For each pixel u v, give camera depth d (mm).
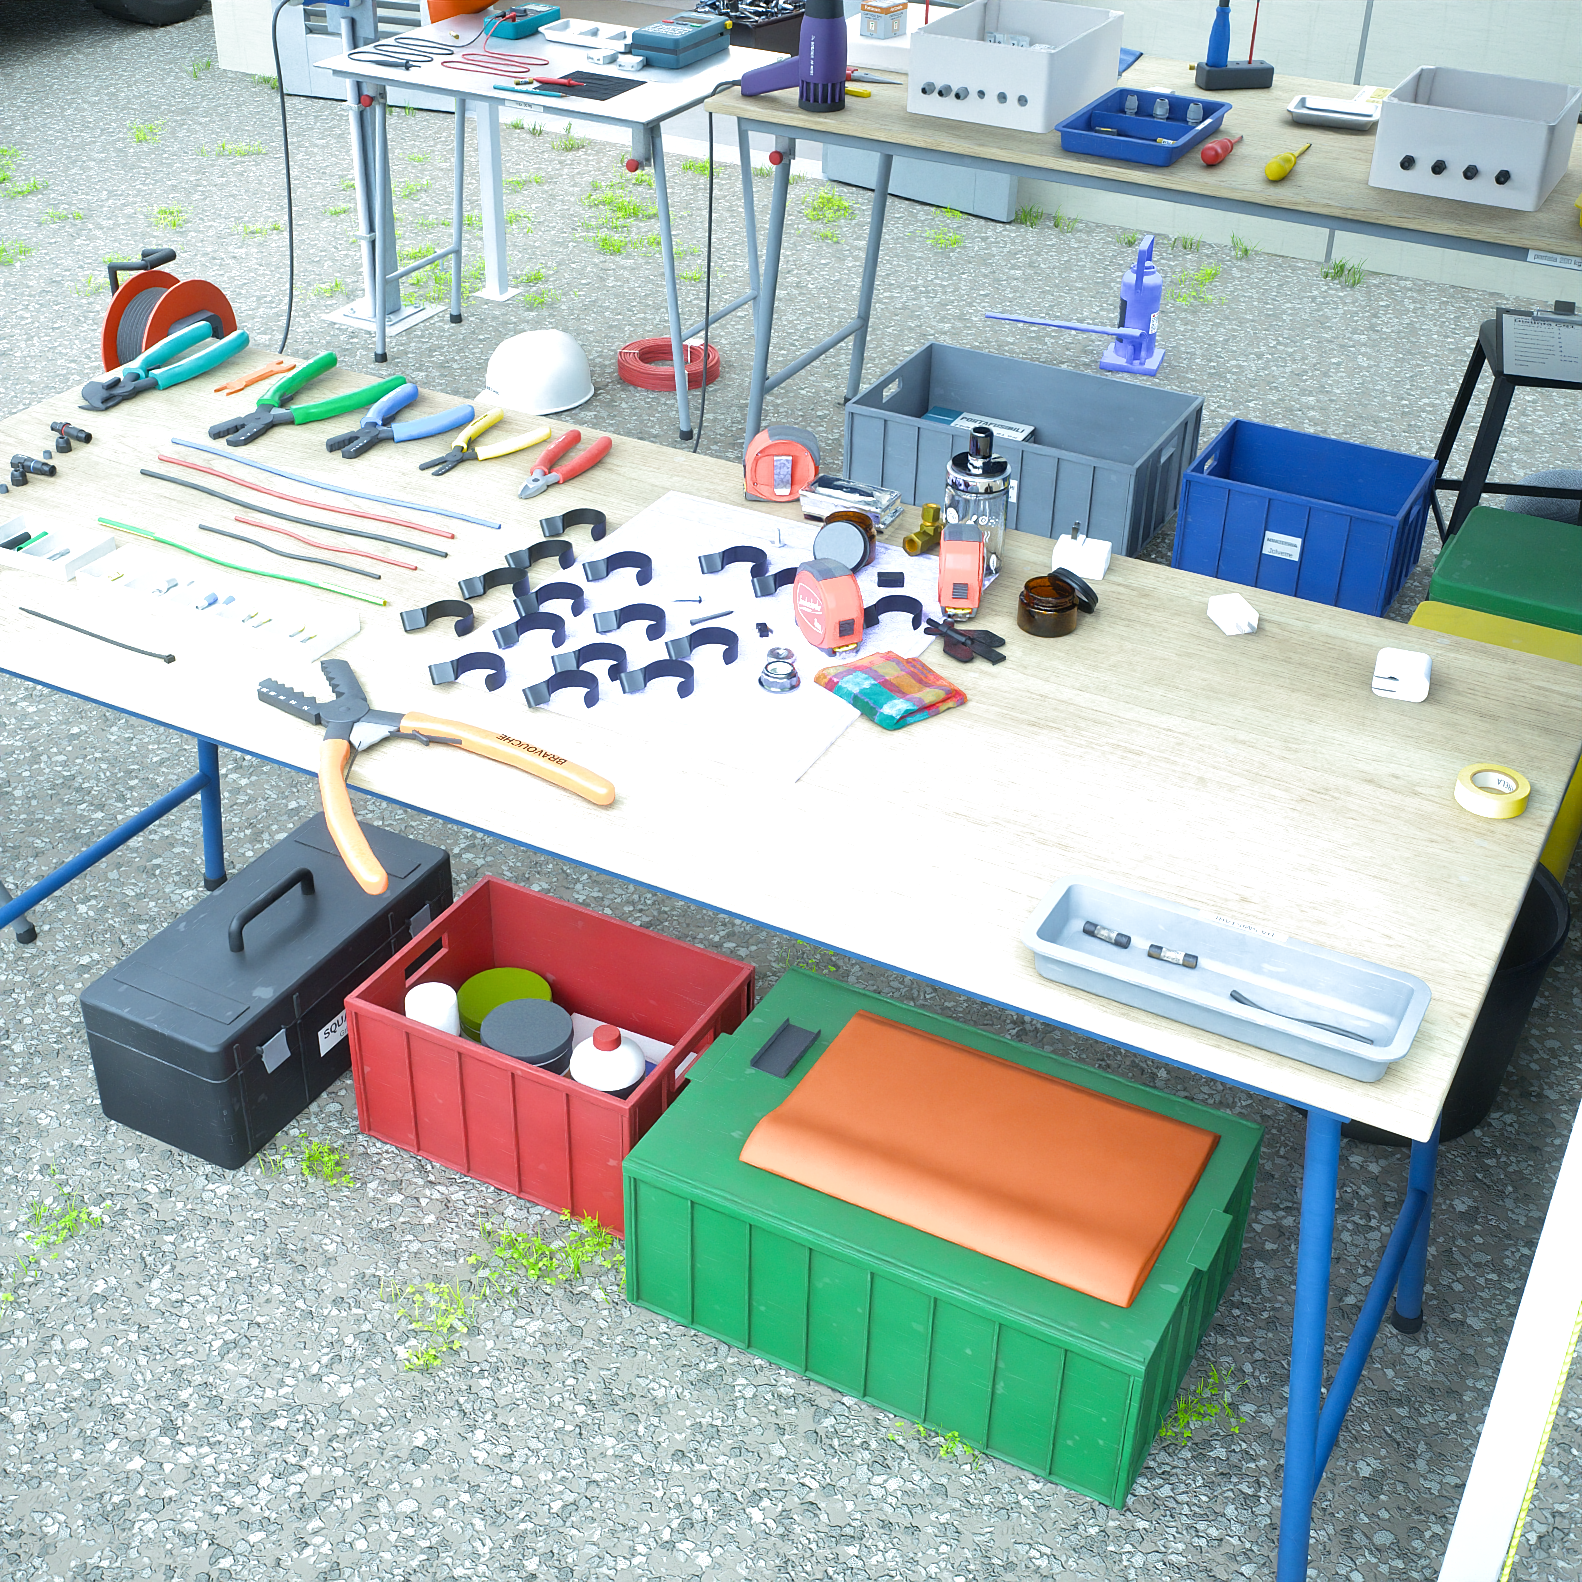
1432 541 4115
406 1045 2489
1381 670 1990
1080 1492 2176
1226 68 3863
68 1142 2600
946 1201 2195
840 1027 2470
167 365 2644
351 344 4881
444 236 5547
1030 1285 2131
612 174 6041
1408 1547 2138
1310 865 1762
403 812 3235
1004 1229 2164
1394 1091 1521
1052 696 1991
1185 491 3855
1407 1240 2217
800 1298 2250
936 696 1946
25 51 7080
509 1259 2447
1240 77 3875
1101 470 3890
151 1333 2343
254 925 2663
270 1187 2541
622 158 6121
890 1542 2130
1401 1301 2366
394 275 4720
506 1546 2117
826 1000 2513
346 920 2676
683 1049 2443
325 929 2659
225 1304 2381
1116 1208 2211
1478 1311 2411
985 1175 2251
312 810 3235
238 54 6888
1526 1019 2613
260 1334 2345
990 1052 2438
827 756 1892
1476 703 1996
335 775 1809
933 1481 2195
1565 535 3232
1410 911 1709
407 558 2206
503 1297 2399
